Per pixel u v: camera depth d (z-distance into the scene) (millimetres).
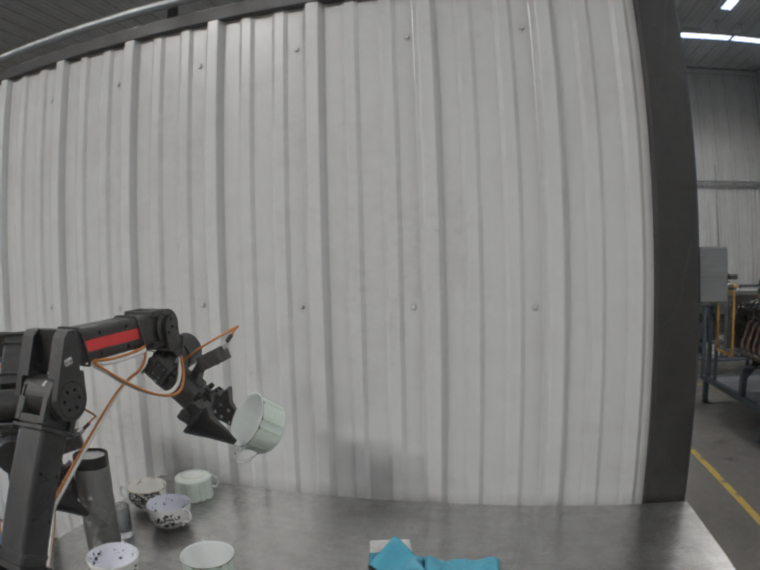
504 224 1119
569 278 1093
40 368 649
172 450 1329
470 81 1113
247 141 1237
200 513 1098
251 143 1238
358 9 1167
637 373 1062
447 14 1122
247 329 1259
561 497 1111
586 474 1095
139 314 825
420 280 1166
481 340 1138
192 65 1270
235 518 1080
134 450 1367
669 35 993
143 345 782
